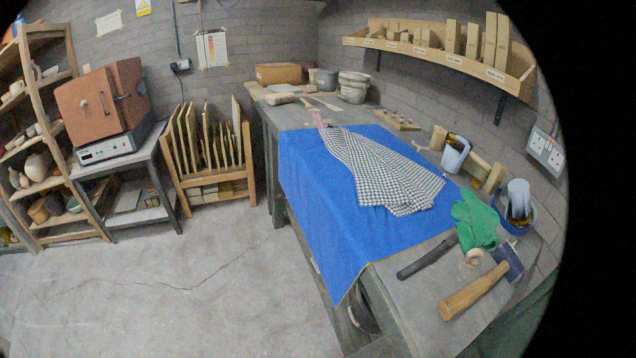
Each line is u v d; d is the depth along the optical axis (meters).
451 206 0.393
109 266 1.325
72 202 1.375
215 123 1.604
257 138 1.744
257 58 1.441
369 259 0.321
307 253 1.133
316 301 1.121
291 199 0.715
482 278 0.220
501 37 0.188
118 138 1.051
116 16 0.949
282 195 1.373
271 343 0.951
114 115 0.954
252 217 1.675
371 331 0.713
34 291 1.031
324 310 1.073
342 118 0.814
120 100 0.965
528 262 0.217
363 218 0.394
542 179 0.240
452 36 0.345
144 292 1.183
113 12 0.920
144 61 1.253
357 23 0.907
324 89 1.177
